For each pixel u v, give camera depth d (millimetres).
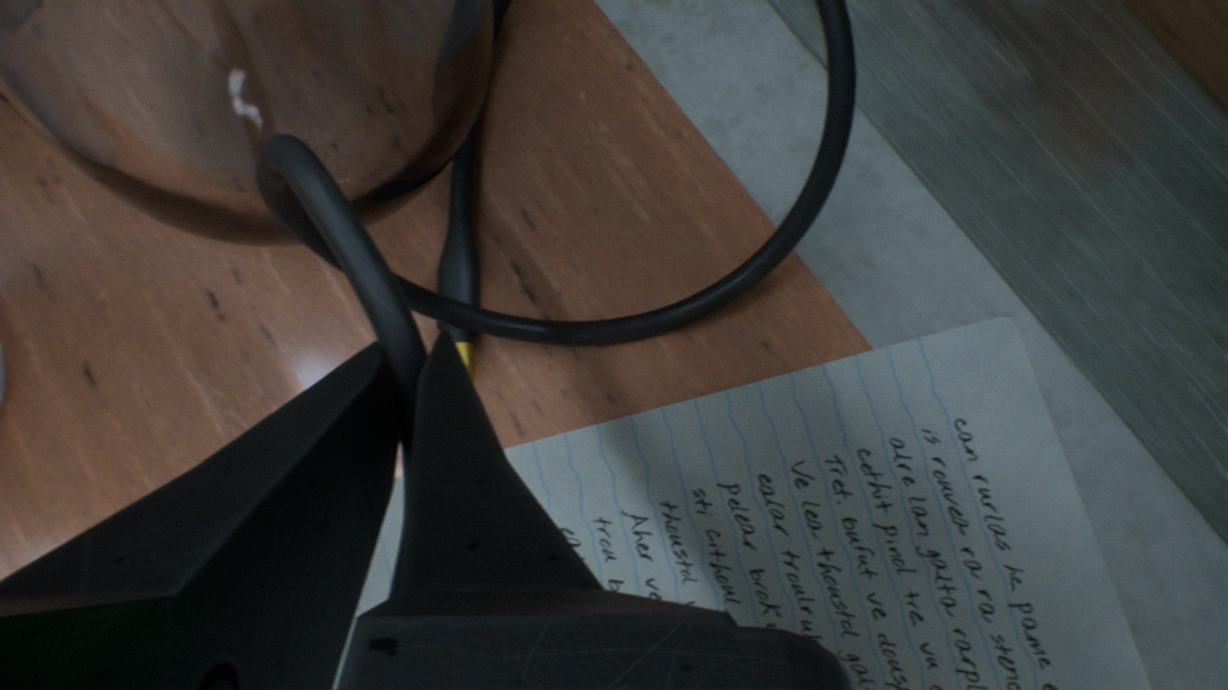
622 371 199
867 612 187
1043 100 150
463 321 189
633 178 208
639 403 198
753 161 209
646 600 61
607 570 190
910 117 191
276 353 203
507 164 210
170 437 200
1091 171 151
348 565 107
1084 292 175
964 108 172
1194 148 129
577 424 197
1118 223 153
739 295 193
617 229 206
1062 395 195
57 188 213
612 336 196
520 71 214
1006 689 183
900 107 192
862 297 201
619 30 217
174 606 72
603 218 206
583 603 59
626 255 204
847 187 207
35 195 213
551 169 209
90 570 76
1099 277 167
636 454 195
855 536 190
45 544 197
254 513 84
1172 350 162
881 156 208
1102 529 190
